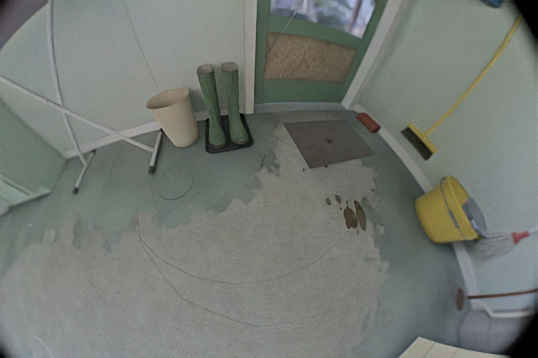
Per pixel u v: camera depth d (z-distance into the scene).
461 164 0.379
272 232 0.493
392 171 0.699
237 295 0.370
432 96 0.457
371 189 0.616
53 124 0.405
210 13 0.377
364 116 0.924
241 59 0.593
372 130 0.886
